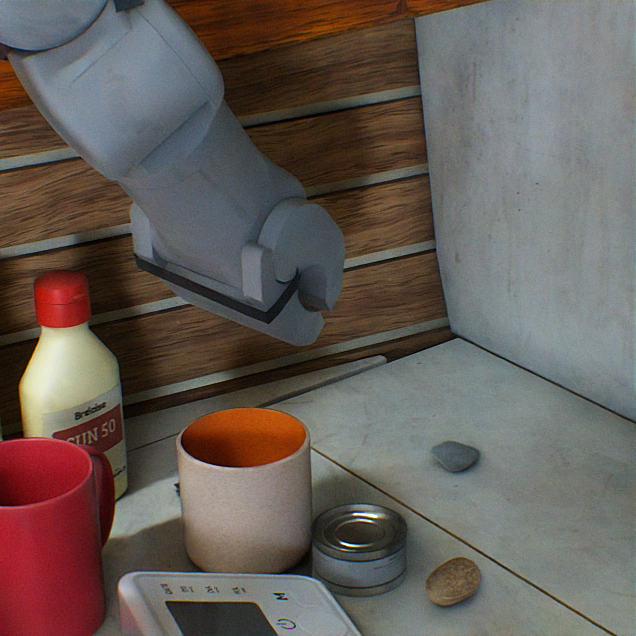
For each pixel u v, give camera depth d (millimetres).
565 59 1181
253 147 868
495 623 1004
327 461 1183
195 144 807
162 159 809
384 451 1193
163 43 761
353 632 950
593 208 1198
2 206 1195
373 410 1249
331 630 945
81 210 1221
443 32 1276
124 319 1259
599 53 1154
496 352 1326
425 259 1357
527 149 1236
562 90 1191
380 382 1290
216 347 1287
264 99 1266
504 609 1017
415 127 1327
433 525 1103
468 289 1333
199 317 1279
